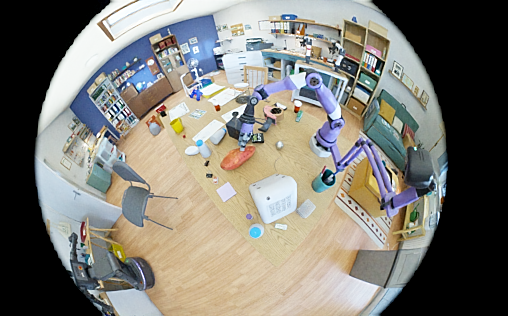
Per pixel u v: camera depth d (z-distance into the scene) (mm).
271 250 372
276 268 795
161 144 1927
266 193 370
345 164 384
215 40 2860
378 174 161
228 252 950
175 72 2727
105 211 955
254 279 761
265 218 412
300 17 944
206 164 611
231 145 665
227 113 828
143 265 732
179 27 1718
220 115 831
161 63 2193
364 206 792
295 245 364
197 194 1324
